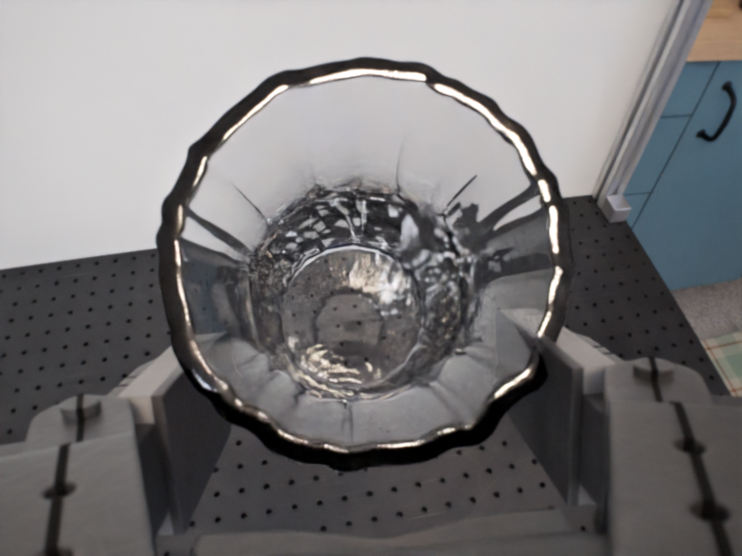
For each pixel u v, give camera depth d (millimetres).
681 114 1015
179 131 604
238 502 538
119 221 688
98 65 525
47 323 660
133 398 75
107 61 524
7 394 600
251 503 538
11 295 684
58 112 555
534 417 96
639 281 720
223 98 583
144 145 609
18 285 694
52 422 65
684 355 651
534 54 611
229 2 504
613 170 752
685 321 682
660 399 61
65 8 476
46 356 632
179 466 80
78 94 544
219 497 541
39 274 706
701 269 1486
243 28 527
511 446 580
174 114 586
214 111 593
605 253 749
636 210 1224
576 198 815
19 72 512
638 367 68
